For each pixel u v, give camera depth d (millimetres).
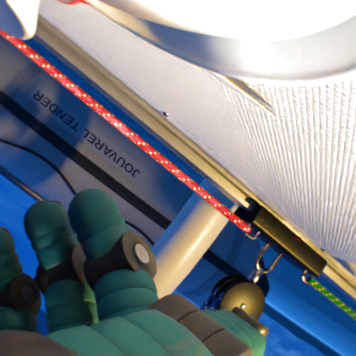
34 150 1257
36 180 1323
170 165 465
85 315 82
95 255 81
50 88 1298
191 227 707
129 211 1358
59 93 1317
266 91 213
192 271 1456
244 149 329
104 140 1339
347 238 353
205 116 321
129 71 347
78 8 285
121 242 80
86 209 82
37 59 413
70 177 1297
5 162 1307
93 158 1310
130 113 471
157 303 53
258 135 280
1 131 1231
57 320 81
